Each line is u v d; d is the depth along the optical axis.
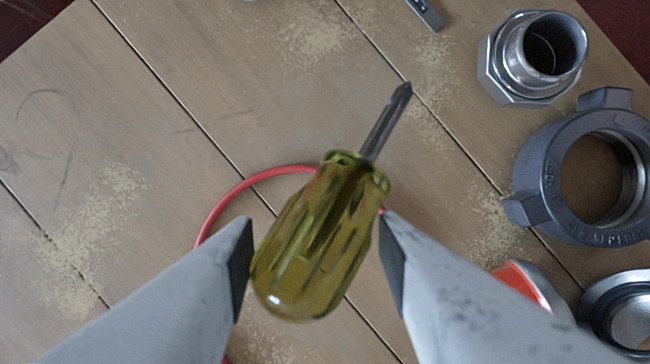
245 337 0.370
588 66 0.374
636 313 0.350
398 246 0.111
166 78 0.372
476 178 0.372
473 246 0.372
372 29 0.373
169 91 0.376
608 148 0.373
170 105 0.371
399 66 0.373
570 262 0.372
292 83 0.372
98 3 0.372
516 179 0.361
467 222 0.372
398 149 0.372
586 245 0.328
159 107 0.371
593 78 0.374
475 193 0.372
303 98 0.372
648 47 1.240
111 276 0.370
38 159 0.370
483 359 0.063
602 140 0.368
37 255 0.370
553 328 0.070
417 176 0.372
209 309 0.086
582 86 0.374
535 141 0.345
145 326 0.074
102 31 0.371
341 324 0.371
